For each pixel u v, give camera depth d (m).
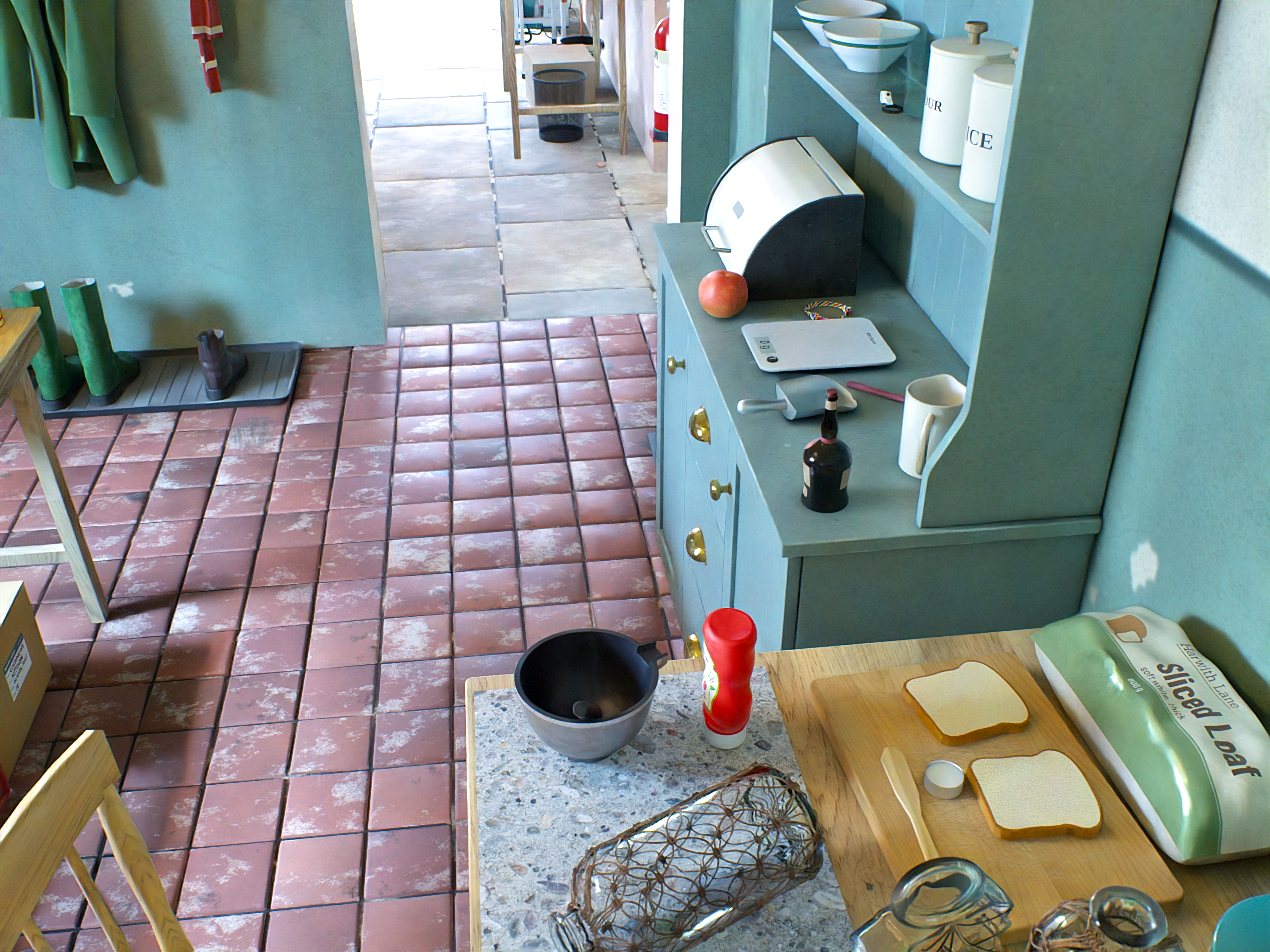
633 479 3.232
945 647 1.457
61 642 2.671
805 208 2.072
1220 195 1.270
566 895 1.148
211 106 3.488
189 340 3.847
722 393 1.859
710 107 3.672
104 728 2.435
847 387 1.875
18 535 3.018
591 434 3.434
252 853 2.164
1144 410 1.452
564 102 5.698
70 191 3.561
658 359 2.616
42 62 3.223
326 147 3.590
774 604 1.640
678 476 2.499
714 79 3.629
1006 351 1.427
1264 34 1.179
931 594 1.604
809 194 2.112
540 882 1.161
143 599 2.795
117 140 3.422
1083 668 1.303
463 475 3.251
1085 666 1.299
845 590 1.582
